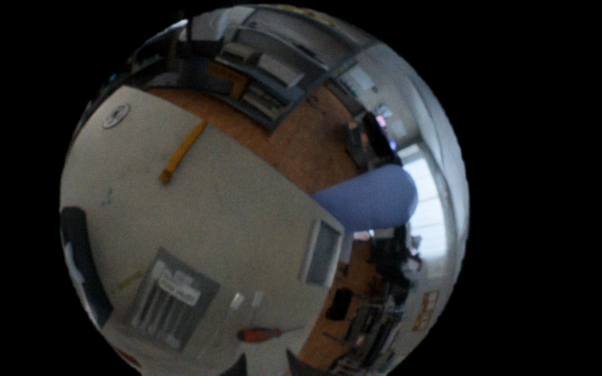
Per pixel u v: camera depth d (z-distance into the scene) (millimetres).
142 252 113
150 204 129
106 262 79
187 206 153
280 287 190
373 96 2678
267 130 1334
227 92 203
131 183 117
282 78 762
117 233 98
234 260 168
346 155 2232
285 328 177
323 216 265
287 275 200
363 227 805
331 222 276
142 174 127
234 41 595
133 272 100
